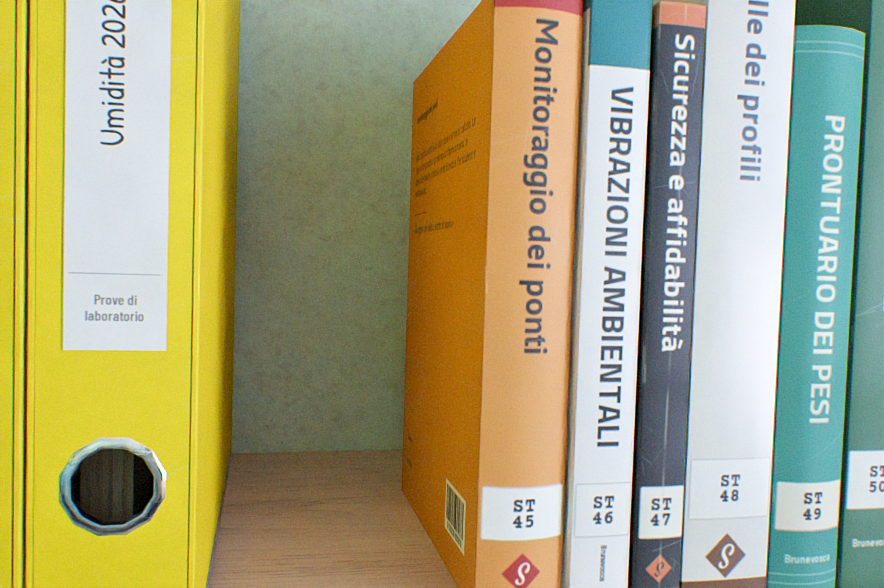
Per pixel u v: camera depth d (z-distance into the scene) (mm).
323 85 543
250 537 378
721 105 308
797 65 316
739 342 315
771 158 314
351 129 549
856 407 331
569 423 308
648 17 301
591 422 304
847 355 329
